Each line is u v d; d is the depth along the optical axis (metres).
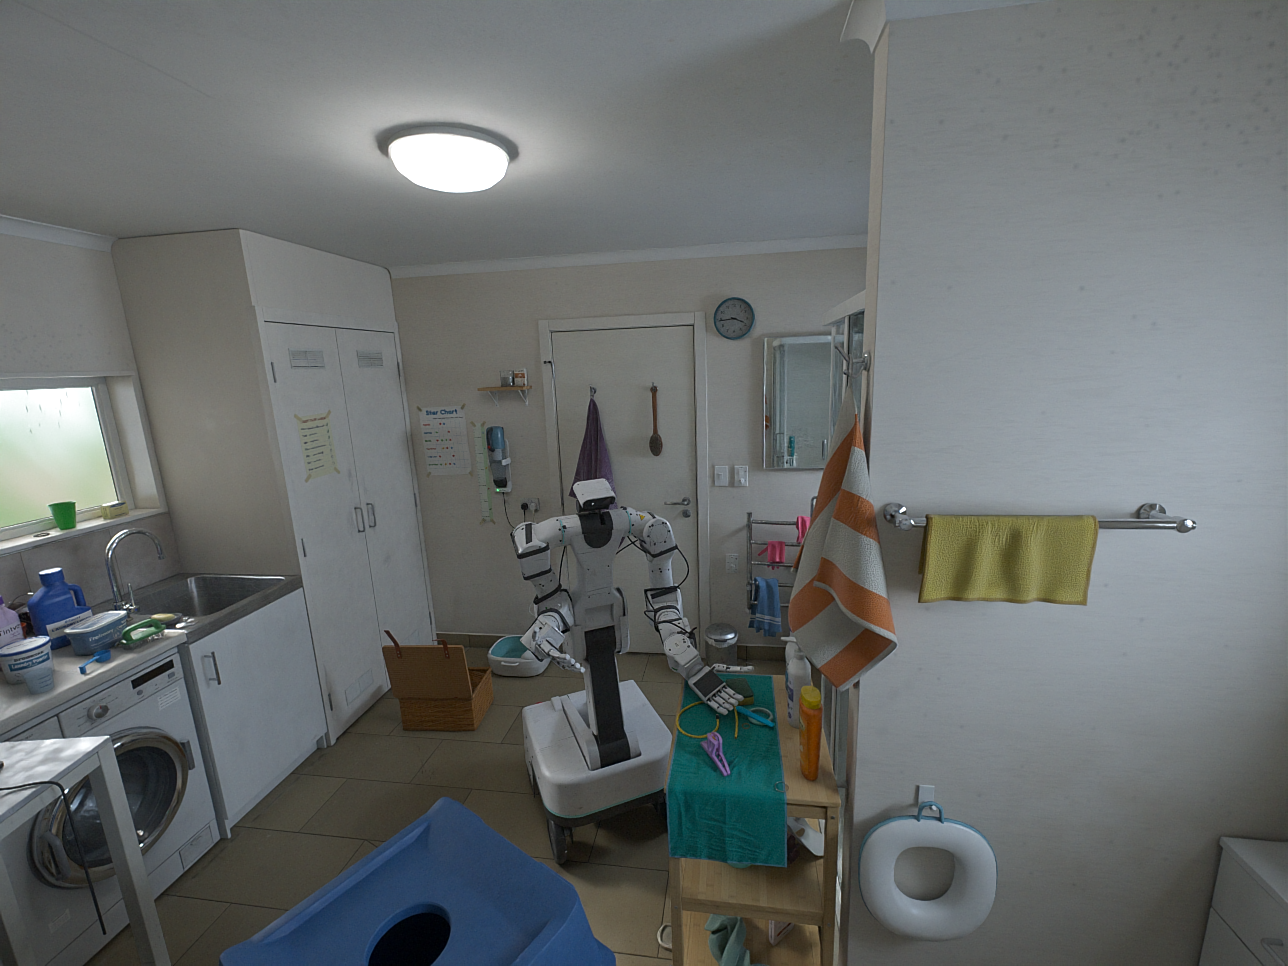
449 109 1.323
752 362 3.058
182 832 2.054
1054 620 1.112
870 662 1.171
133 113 1.285
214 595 2.632
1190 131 0.916
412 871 1.108
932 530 1.024
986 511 1.088
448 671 2.728
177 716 2.038
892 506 1.106
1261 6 0.870
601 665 2.047
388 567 3.223
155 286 2.383
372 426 3.087
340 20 0.978
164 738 1.946
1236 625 1.063
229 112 1.297
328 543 2.751
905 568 1.135
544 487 3.395
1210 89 0.901
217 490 2.551
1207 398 0.992
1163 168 0.932
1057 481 1.058
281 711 2.460
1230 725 1.103
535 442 3.344
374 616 3.097
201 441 2.509
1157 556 1.059
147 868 1.932
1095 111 0.929
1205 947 1.183
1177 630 1.081
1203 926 1.199
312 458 2.649
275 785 2.499
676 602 2.010
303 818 2.314
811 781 1.332
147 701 1.934
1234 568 1.043
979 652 1.148
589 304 3.126
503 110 1.338
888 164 0.991
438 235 2.522
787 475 3.158
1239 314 0.958
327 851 2.149
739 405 3.117
